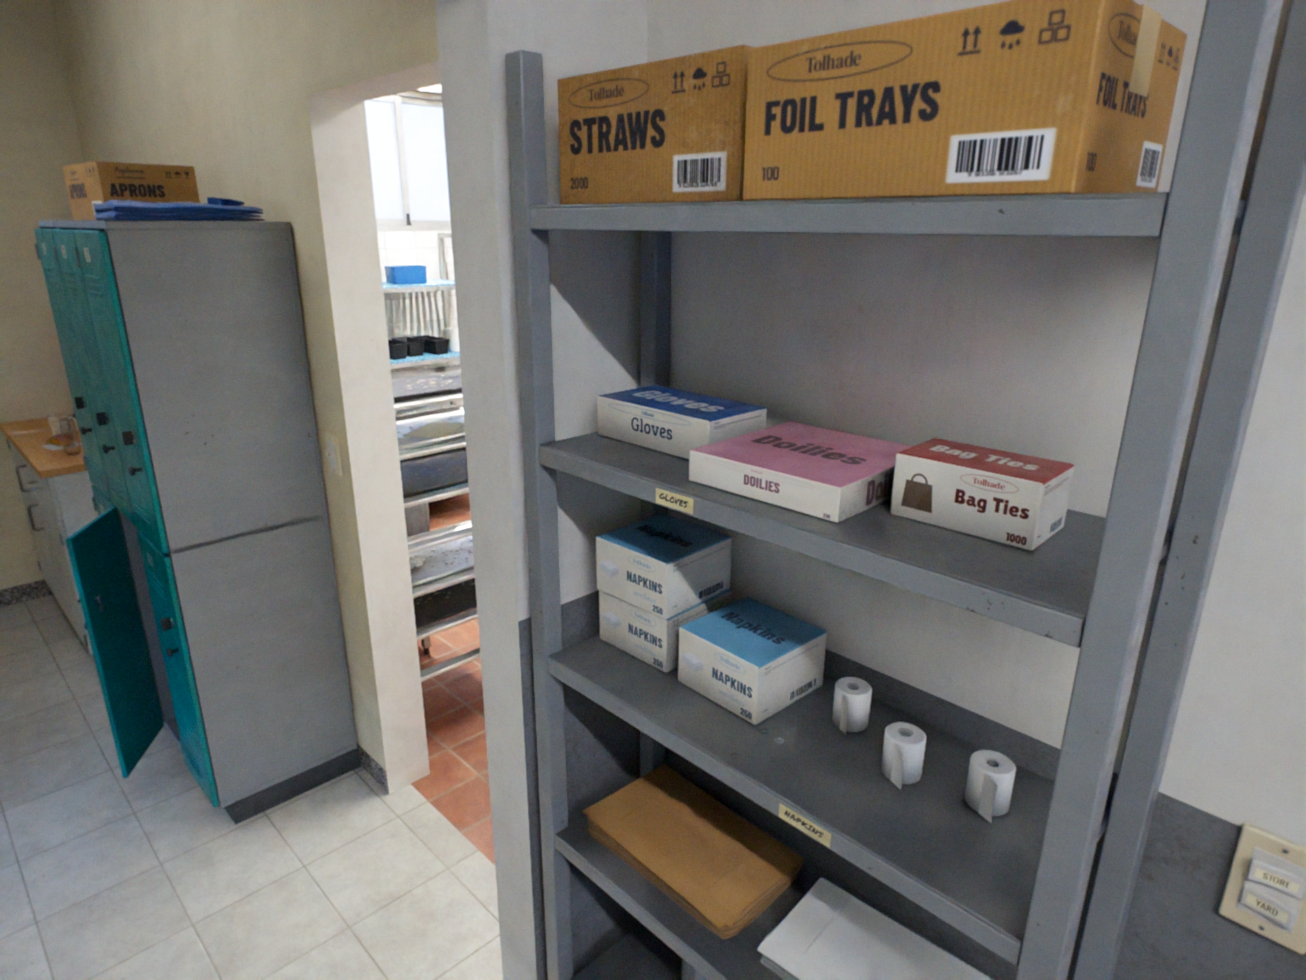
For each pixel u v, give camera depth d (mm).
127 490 2372
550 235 1146
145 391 2079
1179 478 815
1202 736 851
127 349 2034
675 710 1109
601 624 1287
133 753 2643
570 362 1225
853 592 1135
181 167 2426
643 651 1226
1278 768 807
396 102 4786
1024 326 891
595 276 1220
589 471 1070
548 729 1289
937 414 987
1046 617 668
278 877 2322
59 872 2336
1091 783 668
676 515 1365
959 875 830
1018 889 813
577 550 1325
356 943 2110
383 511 2411
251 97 2248
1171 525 829
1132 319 814
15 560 3936
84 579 2400
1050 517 789
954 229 654
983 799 906
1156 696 839
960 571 728
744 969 1110
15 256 3673
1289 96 663
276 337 2275
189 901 2238
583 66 1120
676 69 872
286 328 2288
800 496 868
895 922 1150
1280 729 799
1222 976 889
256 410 2282
